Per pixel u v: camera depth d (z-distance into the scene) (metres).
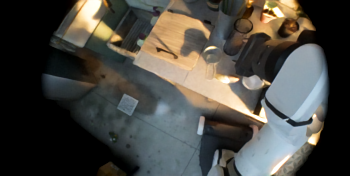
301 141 0.142
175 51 0.635
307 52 0.119
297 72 0.128
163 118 1.474
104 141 1.533
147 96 1.540
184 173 1.350
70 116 1.662
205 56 0.613
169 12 0.675
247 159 0.196
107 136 1.537
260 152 0.181
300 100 0.119
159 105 1.504
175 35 0.648
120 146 1.495
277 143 0.161
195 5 0.679
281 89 0.146
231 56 0.610
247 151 0.203
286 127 0.133
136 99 1.554
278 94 0.149
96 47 1.179
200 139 1.385
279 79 0.152
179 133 1.425
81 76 1.432
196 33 0.634
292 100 0.128
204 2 0.675
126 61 1.652
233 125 1.191
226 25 0.501
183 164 1.367
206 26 0.632
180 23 0.655
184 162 1.369
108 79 1.651
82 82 1.408
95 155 1.357
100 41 1.189
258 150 0.184
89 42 1.082
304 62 0.121
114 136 1.524
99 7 1.007
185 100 1.470
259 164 0.179
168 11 0.674
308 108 0.113
